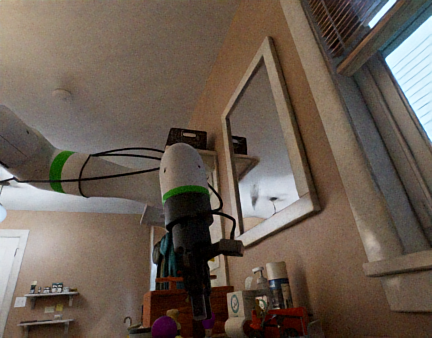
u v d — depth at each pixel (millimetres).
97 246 3987
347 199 655
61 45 1607
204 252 503
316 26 846
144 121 2318
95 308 3612
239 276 1173
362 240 582
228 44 1586
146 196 693
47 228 3872
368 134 654
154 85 1960
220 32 1621
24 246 3654
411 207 577
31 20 1459
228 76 1536
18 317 3301
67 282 3644
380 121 671
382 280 535
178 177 550
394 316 519
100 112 2168
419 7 566
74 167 698
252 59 1250
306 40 841
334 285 667
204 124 1913
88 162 712
